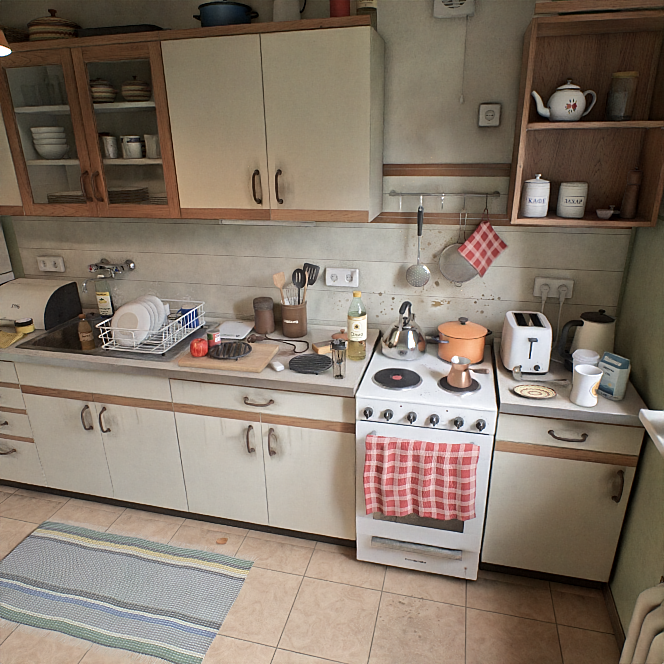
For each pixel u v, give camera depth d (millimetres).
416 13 1912
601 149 1906
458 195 2062
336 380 1924
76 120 2071
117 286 2675
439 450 1768
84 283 2395
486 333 2062
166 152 2025
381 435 1883
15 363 2296
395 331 2126
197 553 2244
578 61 1826
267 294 2476
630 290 2006
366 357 2123
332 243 2305
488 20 1864
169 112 1964
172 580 2106
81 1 2201
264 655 1796
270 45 1789
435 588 2055
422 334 2149
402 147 2094
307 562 2195
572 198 1816
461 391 1845
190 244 2483
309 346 2247
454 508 1838
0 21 2324
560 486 1846
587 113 1779
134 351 2178
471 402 1784
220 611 1962
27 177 2229
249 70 1837
